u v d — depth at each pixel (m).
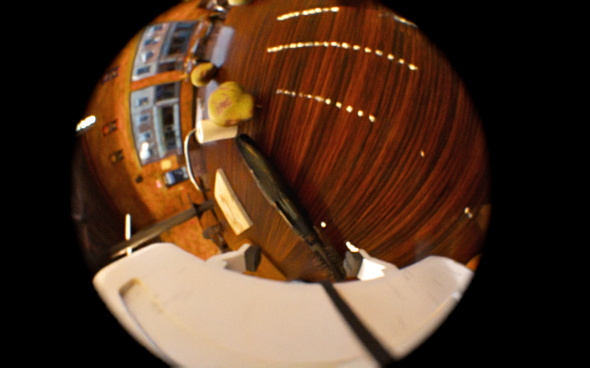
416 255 0.066
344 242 0.142
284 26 0.063
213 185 0.510
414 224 0.070
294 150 0.150
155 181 3.751
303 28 0.056
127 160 2.095
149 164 3.167
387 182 0.086
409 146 0.060
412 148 0.059
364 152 0.094
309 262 0.214
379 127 0.075
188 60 0.874
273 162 0.184
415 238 0.069
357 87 0.071
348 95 0.081
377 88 0.059
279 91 0.128
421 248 0.062
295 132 0.139
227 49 0.147
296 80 0.106
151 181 3.558
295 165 0.158
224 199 0.391
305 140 0.134
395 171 0.077
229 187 0.338
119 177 1.914
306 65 0.089
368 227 0.112
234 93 0.121
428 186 0.054
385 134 0.074
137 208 3.197
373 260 0.059
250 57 0.126
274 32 0.076
